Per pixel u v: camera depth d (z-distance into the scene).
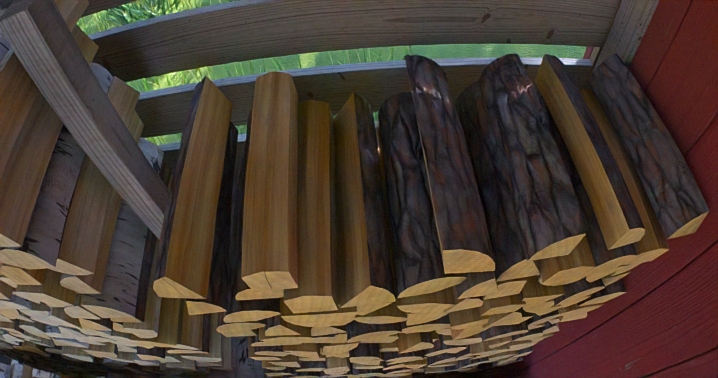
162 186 0.553
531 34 0.624
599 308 0.747
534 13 0.588
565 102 0.534
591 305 0.674
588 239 0.503
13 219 0.312
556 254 0.455
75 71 0.343
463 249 0.414
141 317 0.587
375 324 0.625
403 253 0.506
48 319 0.577
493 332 0.736
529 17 0.595
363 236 0.497
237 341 1.079
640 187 0.519
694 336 0.450
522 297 0.566
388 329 0.624
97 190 0.472
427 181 0.541
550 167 0.465
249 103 0.719
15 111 0.305
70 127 0.383
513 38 0.632
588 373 0.775
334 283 0.501
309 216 0.514
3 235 0.296
